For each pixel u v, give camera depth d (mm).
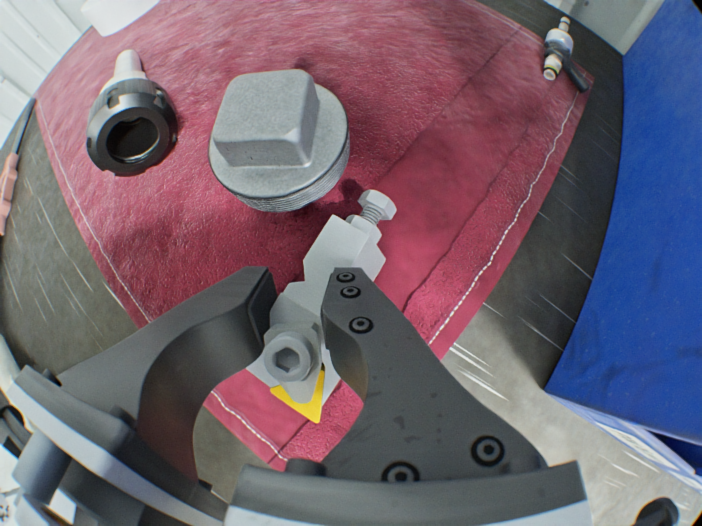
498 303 116
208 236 128
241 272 91
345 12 154
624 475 88
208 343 72
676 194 66
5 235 151
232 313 74
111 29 180
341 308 71
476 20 148
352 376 71
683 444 62
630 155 111
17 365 116
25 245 144
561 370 101
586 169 125
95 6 141
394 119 134
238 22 161
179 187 135
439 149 129
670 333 51
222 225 129
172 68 156
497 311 116
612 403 62
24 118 169
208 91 147
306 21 154
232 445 112
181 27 168
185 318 70
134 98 96
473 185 125
